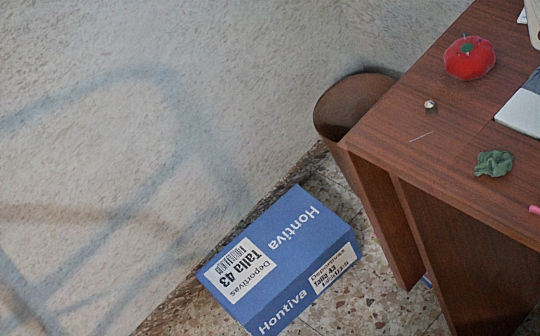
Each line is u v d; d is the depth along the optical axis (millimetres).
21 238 1744
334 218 2004
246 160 2089
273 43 1994
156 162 1901
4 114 1608
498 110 1204
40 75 1626
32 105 1640
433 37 1904
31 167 1693
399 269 1518
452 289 1563
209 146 1989
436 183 1163
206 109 1937
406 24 1944
